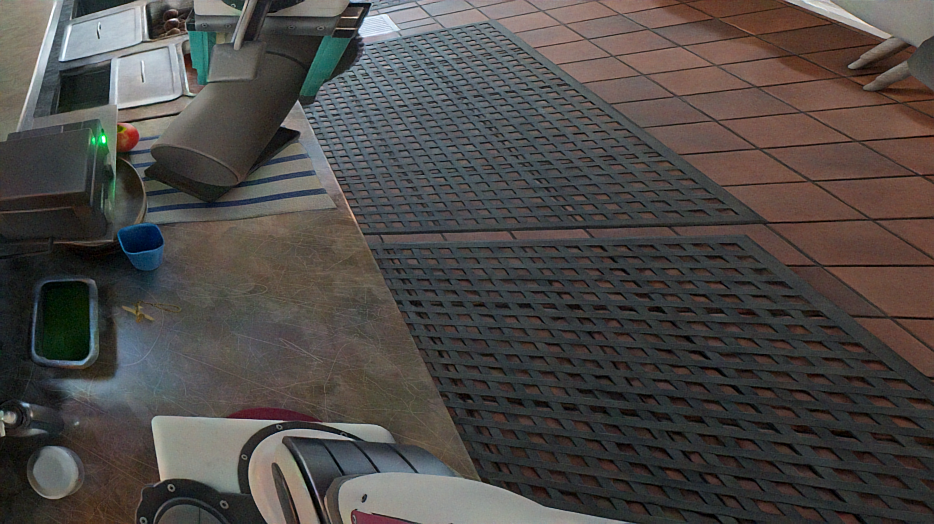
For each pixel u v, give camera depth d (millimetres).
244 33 189
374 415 432
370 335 482
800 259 962
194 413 494
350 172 1550
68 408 552
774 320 910
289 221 618
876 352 831
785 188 1058
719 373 893
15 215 497
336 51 259
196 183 712
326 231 586
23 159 501
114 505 462
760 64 1280
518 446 923
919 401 778
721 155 1157
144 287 632
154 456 479
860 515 721
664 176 1168
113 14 1345
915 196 962
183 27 1232
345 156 1607
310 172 661
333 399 454
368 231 1371
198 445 333
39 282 642
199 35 293
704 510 781
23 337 651
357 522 147
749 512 762
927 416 762
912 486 721
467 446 955
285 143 700
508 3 1831
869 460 756
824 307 896
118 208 707
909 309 855
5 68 886
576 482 859
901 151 1024
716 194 1098
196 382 516
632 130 1282
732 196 1084
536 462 897
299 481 206
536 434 928
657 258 1057
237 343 529
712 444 831
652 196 1151
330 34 234
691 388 891
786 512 749
